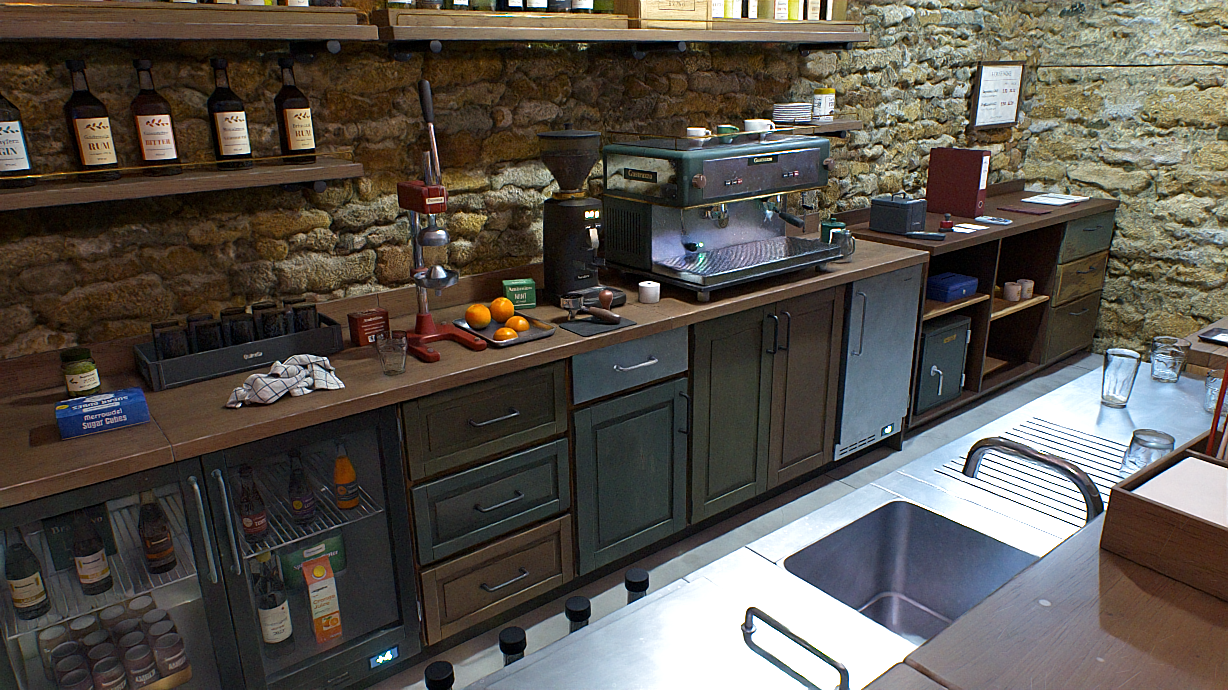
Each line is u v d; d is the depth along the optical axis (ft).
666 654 3.618
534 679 3.484
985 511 4.779
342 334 7.965
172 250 7.184
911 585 5.036
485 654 7.994
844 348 10.476
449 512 7.352
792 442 10.298
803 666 3.532
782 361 9.752
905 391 11.551
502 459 7.567
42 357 6.642
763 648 3.644
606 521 8.608
